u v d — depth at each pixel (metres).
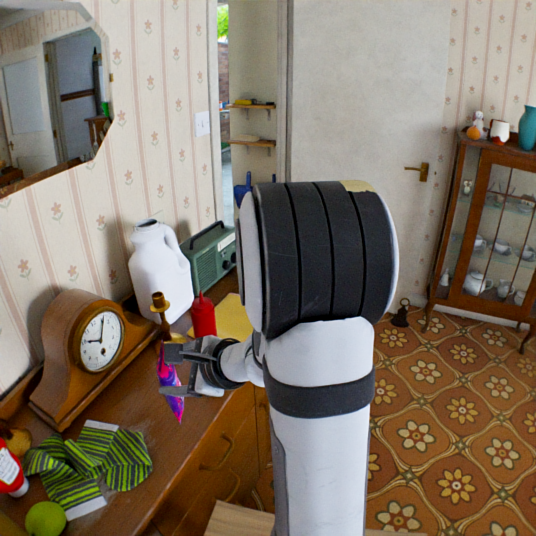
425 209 2.004
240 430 0.938
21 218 0.685
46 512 0.452
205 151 1.329
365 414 0.163
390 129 1.871
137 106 0.948
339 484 0.160
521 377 1.827
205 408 0.760
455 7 1.542
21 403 0.697
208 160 1.361
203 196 1.385
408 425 1.629
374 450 1.519
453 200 1.783
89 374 0.737
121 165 0.952
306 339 0.149
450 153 1.947
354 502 0.165
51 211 0.763
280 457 0.166
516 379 1.819
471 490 1.277
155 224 0.891
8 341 0.692
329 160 2.083
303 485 0.160
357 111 1.890
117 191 0.961
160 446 0.667
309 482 0.159
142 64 0.914
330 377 0.152
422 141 1.836
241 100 2.201
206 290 1.160
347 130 1.962
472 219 1.763
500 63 1.587
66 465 0.567
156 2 0.875
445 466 1.405
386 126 1.872
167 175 1.155
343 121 1.945
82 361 0.693
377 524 1.199
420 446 1.516
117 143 0.916
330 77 1.851
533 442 1.435
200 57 1.150
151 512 0.541
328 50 1.781
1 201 0.626
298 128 2.058
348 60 1.771
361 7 1.602
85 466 0.567
